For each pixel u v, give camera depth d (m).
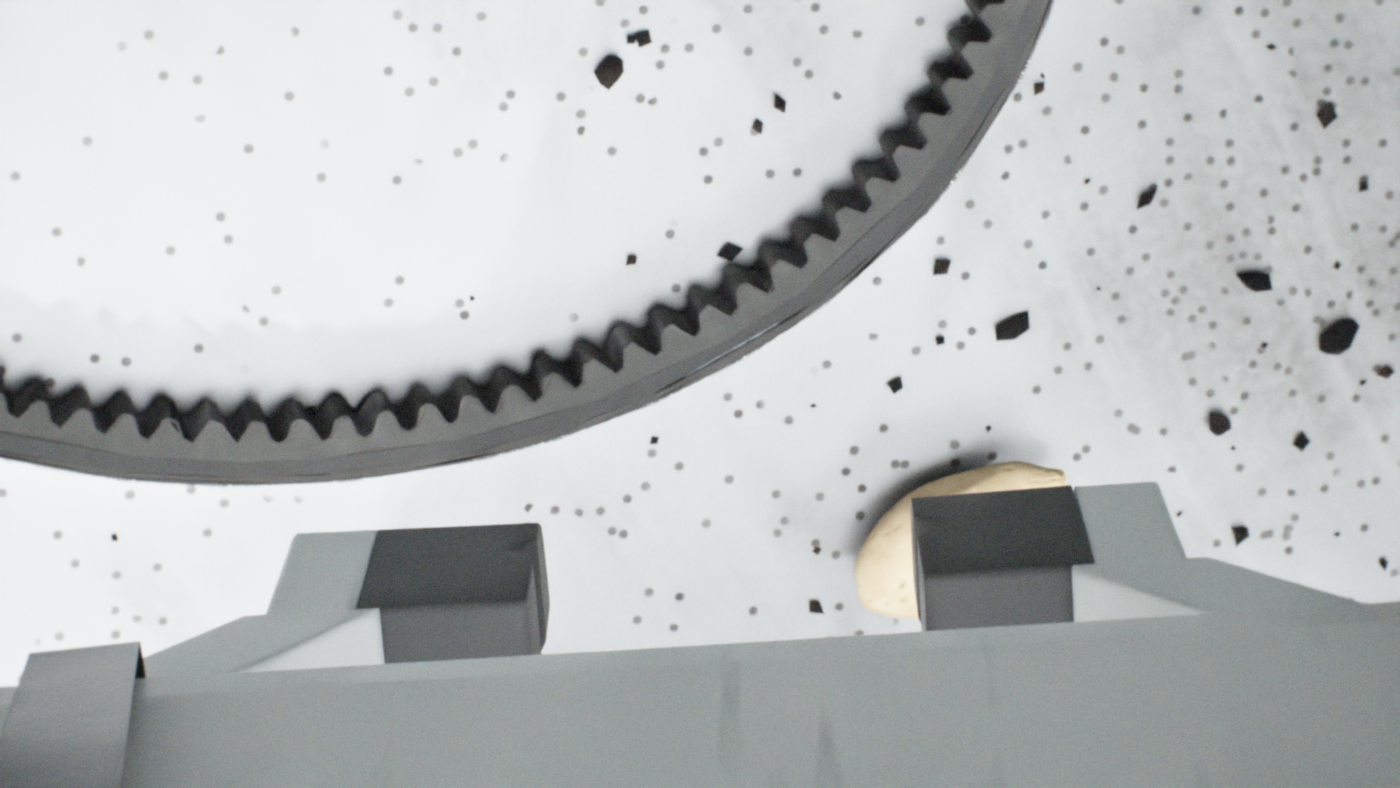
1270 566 0.553
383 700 0.163
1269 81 0.526
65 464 0.495
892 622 0.543
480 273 0.512
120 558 0.515
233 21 0.492
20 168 0.493
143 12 0.489
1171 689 0.158
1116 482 0.543
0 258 0.497
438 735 0.159
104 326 0.503
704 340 0.509
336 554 0.212
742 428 0.528
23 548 0.512
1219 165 0.529
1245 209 0.532
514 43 0.501
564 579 0.530
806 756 0.154
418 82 0.500
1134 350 0.536
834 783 0.151
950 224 0.523
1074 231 0.528
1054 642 0.165
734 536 0.533
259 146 0.499
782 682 0.162
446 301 0.512
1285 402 0.544
